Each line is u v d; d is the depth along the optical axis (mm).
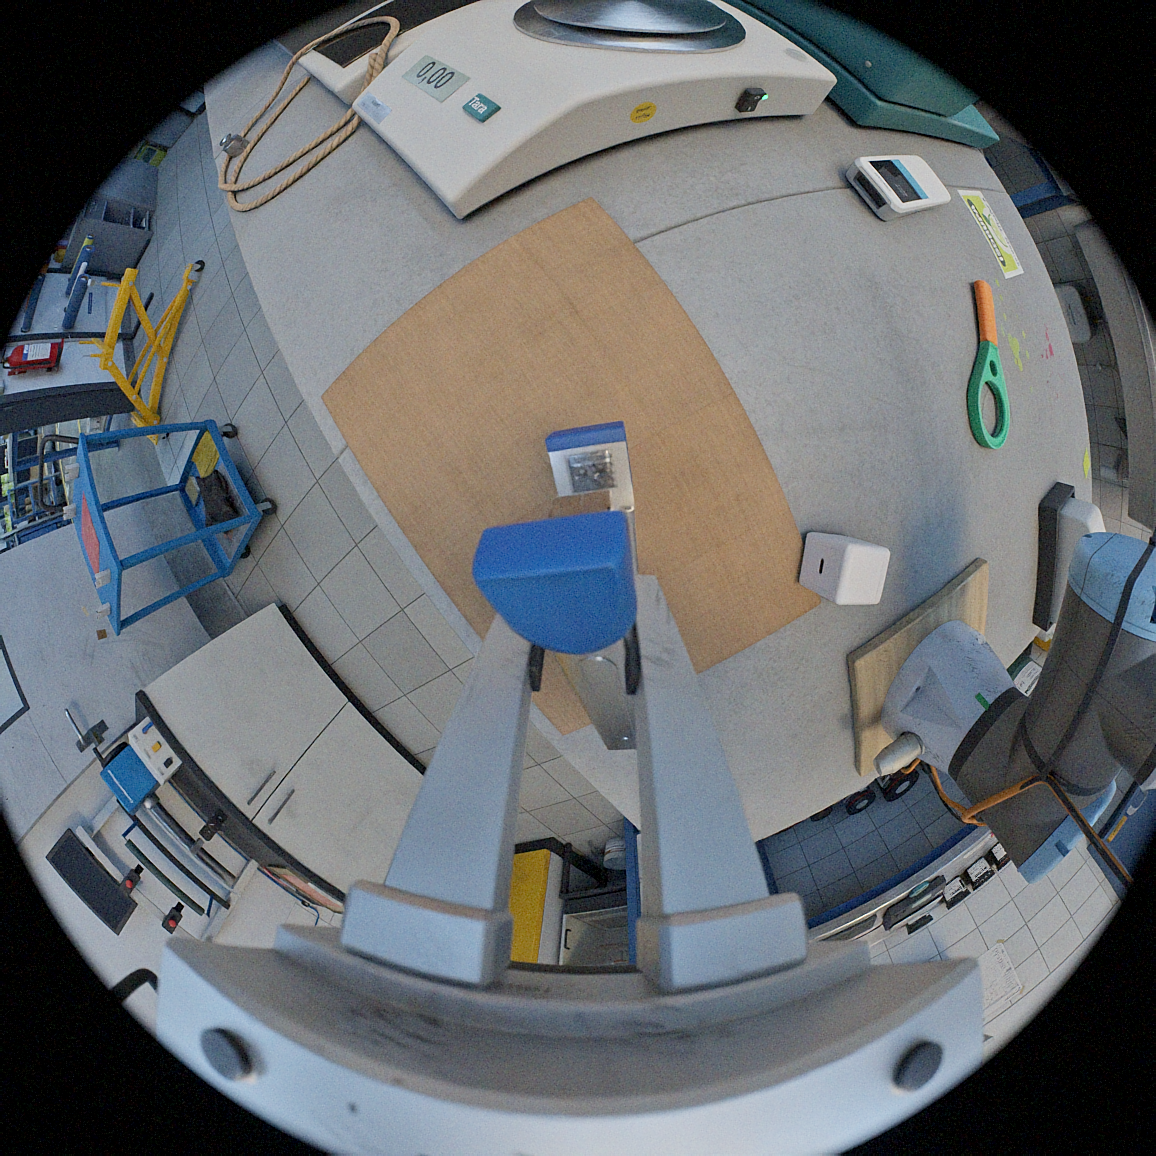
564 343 162
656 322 156
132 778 372
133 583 714
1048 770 58
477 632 224
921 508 181
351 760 1147
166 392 861
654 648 74
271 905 704
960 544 187
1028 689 685
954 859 451
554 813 1604
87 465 287
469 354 165
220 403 922
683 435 177
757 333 156
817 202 111
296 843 730
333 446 186
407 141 83
